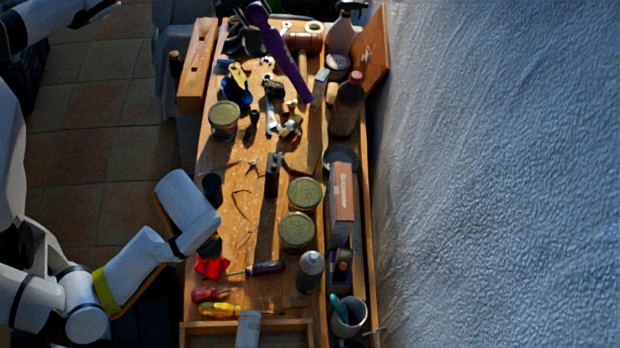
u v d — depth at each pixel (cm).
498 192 65.6
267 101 119.3
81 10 61.9
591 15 43.5
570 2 46.4
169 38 124.2
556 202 52.9
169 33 124.0
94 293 66.8
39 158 162.4
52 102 168.4
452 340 82.5
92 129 175.3
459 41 75.8
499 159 64.7
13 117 51.3
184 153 176.0
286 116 121.2
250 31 116.9
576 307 50.9
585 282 49.1
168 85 140.8
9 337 145.5
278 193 115.7
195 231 69.6
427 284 93.9
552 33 50.5
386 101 121.5
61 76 172.0
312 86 126.6
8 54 49.7
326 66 129.9
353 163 130.4
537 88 54.8
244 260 108.8
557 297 54.1
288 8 161.5
